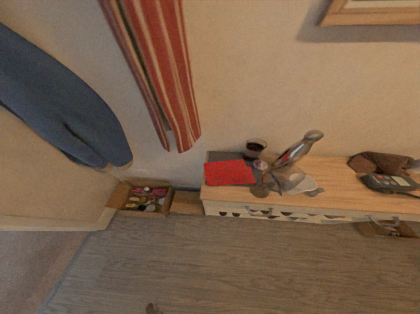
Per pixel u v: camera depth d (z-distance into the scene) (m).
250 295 0.819
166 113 0.295
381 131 0.481
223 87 0.379
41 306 0.796
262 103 0.416
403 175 0.500
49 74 0.352
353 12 0.223
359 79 0.334
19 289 0.849
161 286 0.852
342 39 0.271
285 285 0.849
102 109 0.480
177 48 0.255
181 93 0.323
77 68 0.363
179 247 0.999
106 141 0.566
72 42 0.311
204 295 0.821
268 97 0.396
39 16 0.275
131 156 0.718
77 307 0.792
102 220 1.059
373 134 0.497
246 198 0.476
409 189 0.464
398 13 0.221
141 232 1.074
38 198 0.667
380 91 0.357
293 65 0.318
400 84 0.338
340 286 0.843
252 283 0.857
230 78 0.356
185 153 0.726
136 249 0.993
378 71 0.316
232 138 0.580
